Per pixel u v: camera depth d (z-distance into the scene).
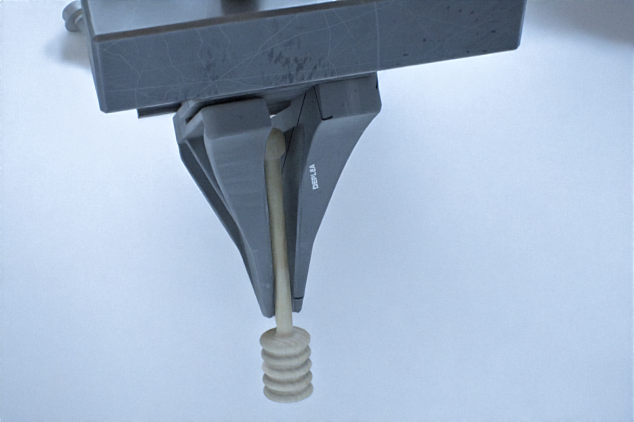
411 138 0.800
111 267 0.761
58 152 0.814
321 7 0.302
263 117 0.354
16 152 0.817
